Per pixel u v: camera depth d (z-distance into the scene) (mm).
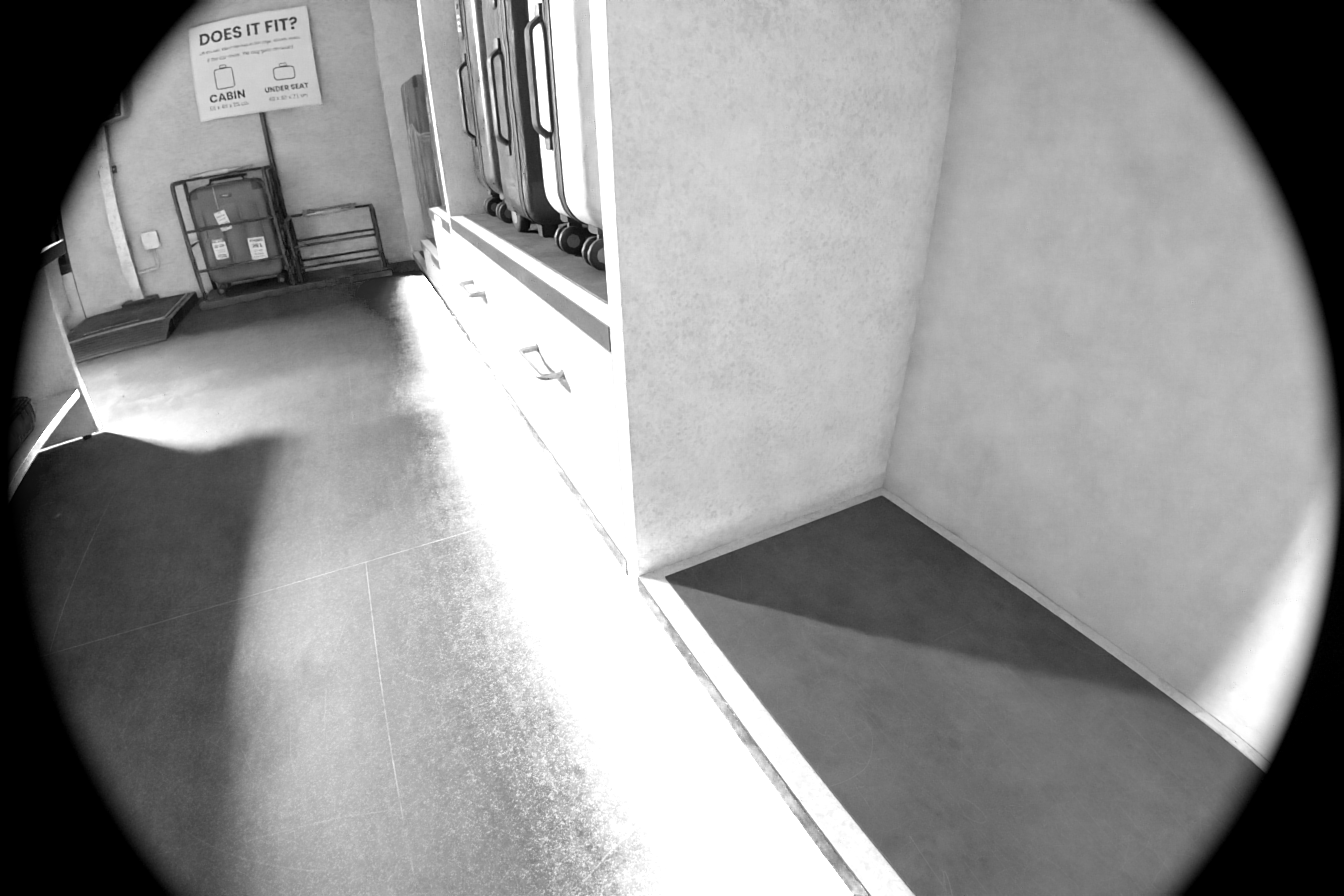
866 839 469
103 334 2137
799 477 826
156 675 755
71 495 1171
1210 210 443
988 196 643
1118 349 560
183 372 1830
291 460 1294
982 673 611
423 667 792
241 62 2365
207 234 2464
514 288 971
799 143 582
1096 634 651
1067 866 428
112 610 863
